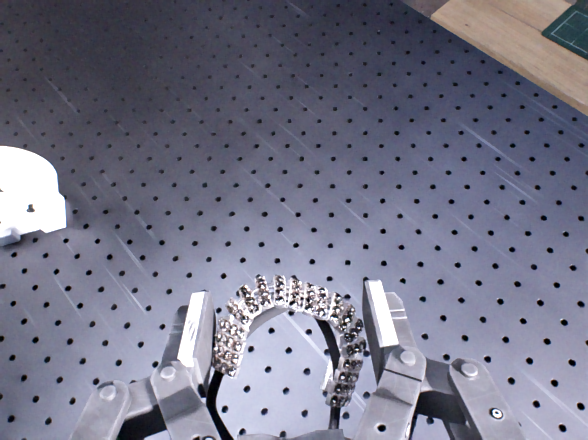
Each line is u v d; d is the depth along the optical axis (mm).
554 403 397
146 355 443
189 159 542
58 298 477
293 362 430
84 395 432
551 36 1104
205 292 190
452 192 495
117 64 620
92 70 619
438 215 484
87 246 501
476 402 140
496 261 457
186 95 586
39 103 600
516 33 1121
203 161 539
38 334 461
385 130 538
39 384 439
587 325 424
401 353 155
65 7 681
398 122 541
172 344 173
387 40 600
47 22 670
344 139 537
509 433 132
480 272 454
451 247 467
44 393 435
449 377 150
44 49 644
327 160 526
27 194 451
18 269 495
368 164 519
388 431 129
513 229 471
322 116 554
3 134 581
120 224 510
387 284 456
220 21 641
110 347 450
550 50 1089
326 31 616
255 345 439
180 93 588
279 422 408
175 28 642
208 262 481
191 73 602
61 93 605
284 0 650
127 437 155
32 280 488
